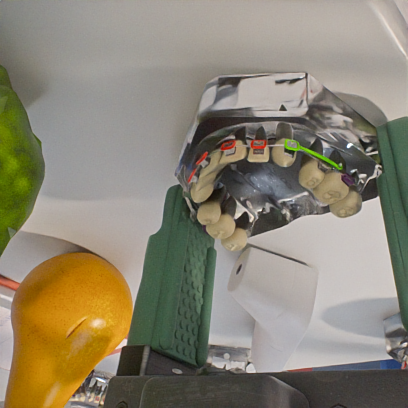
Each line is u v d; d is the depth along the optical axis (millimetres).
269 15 120
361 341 302
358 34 120
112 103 155
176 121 158
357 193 132
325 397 86
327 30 121
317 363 356
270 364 263
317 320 284
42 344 210
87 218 223
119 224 223
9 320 375
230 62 134
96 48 137
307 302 204
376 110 140
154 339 131
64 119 166
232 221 154
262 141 120
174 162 177
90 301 217
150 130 164
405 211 109
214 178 137
